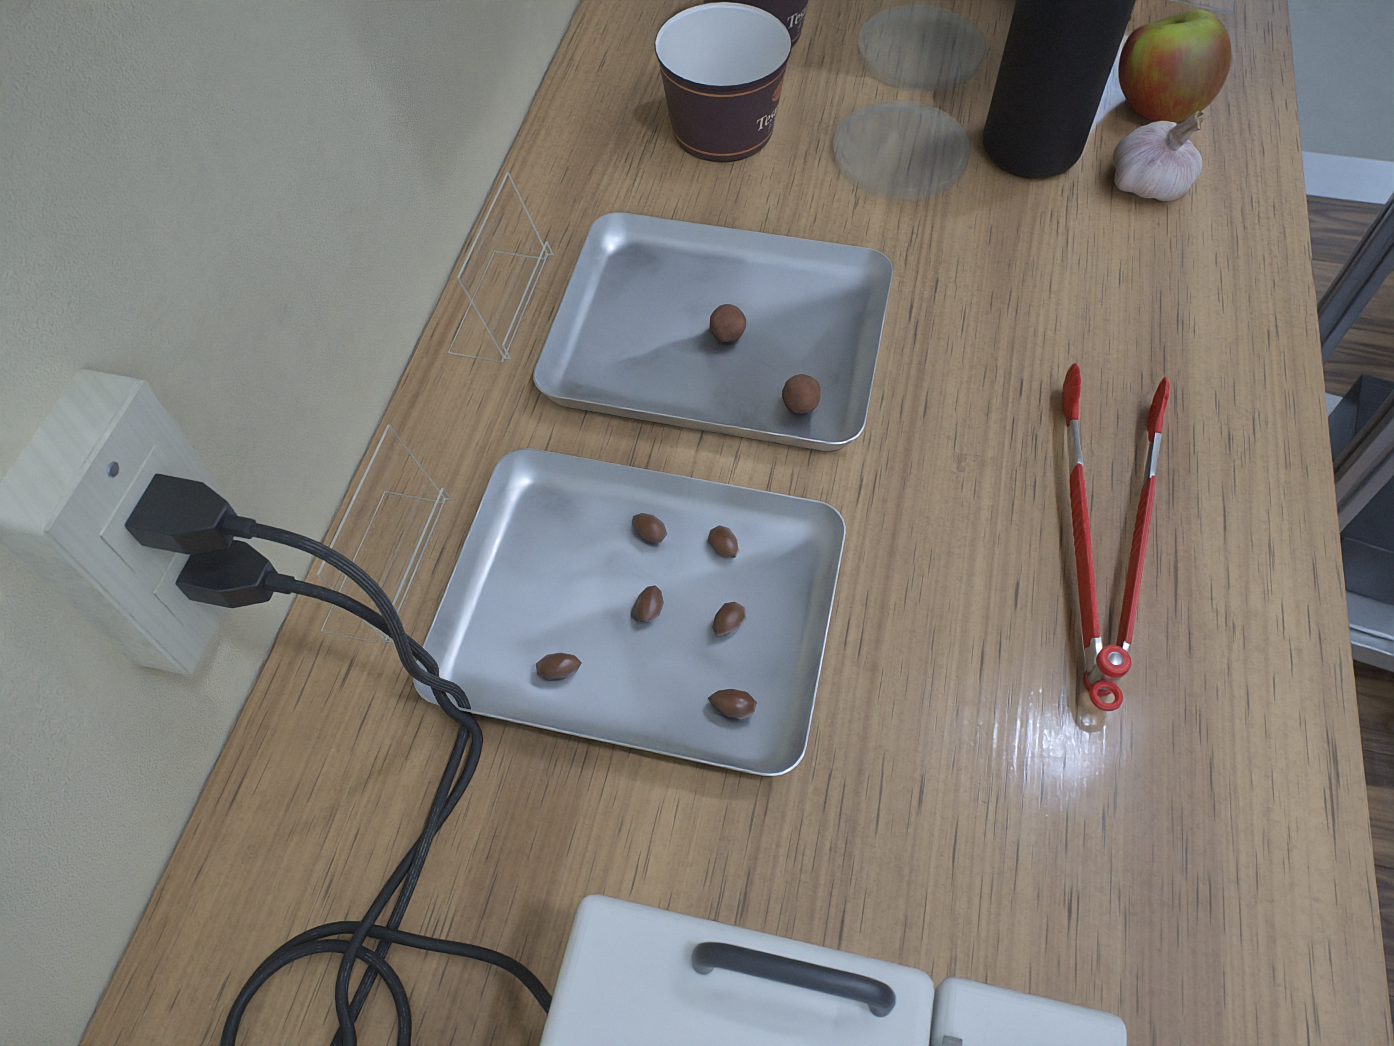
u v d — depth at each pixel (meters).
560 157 0.778
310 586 0.444
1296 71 2.156
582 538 0.603
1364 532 1.297
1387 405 1.069
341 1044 0.465
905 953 0.487
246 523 0.406
